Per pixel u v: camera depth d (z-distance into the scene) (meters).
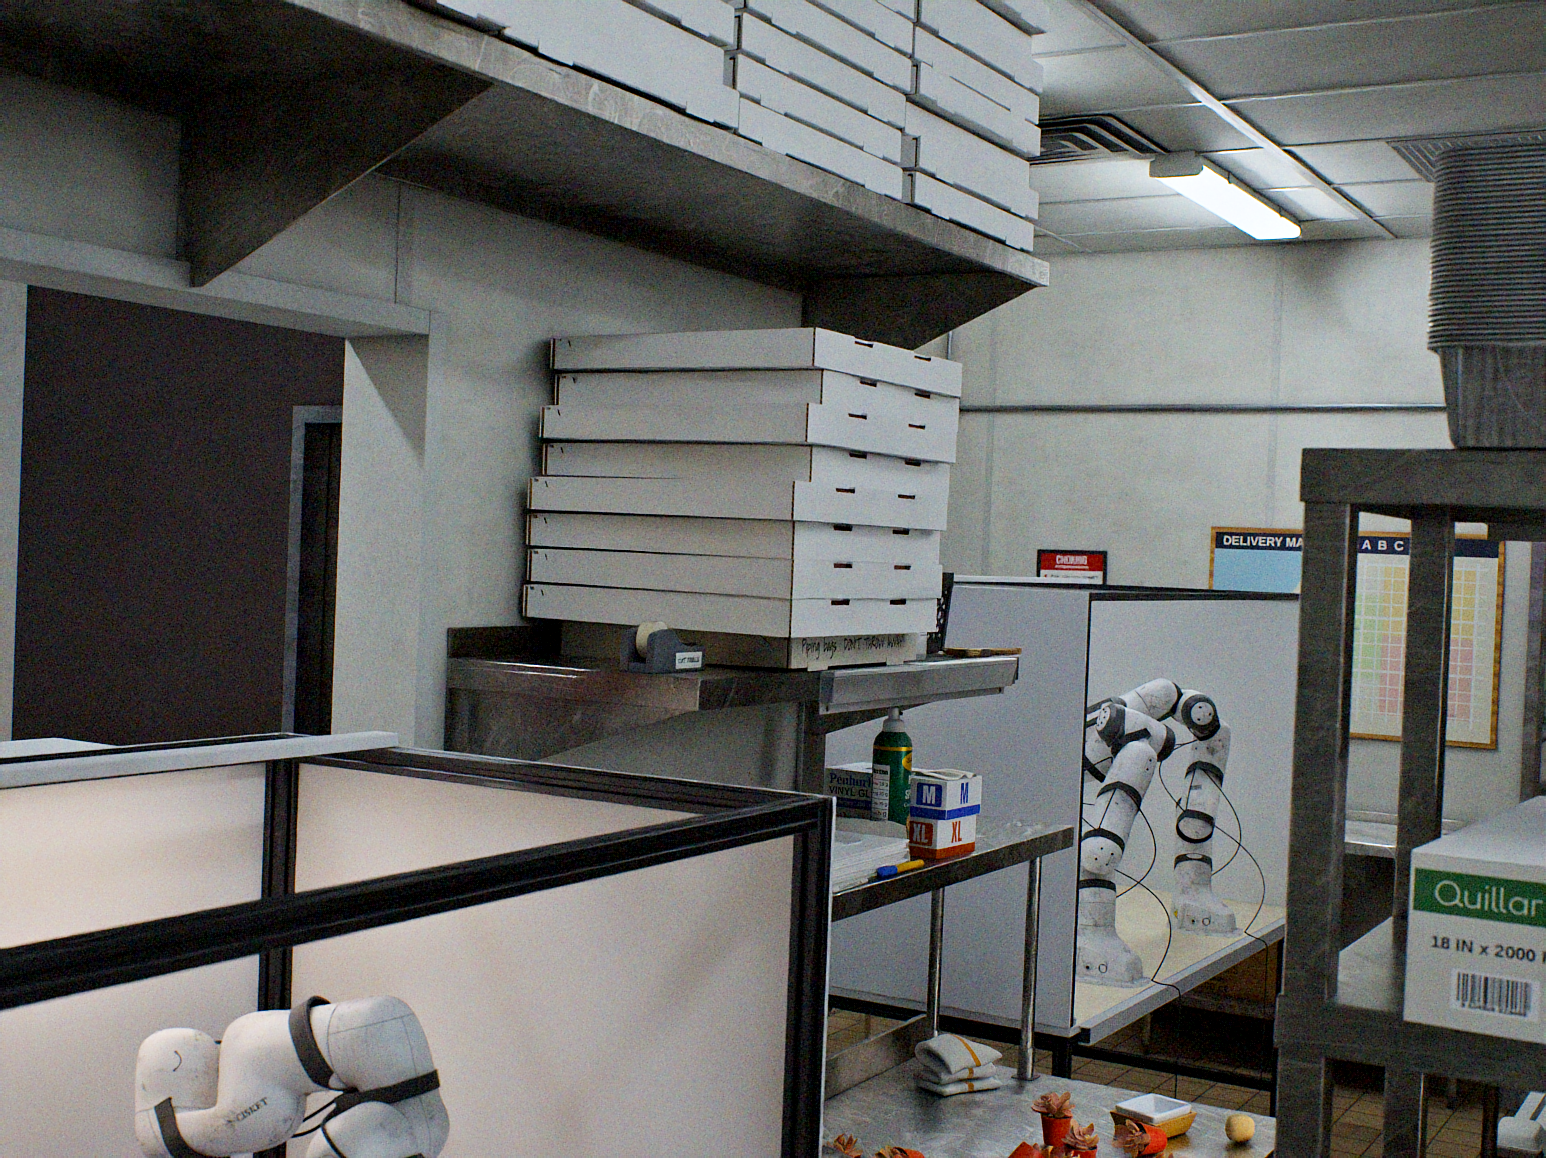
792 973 1.889
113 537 4.089
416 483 2.367
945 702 4.415
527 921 2.100
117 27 1.746
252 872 2.262
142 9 1.682
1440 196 1.424
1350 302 7.115
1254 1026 7.268
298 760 2.243
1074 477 7.692
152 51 1.830
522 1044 2.103
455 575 2.441
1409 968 1.432
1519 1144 4.834
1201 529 7.411
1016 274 2.872
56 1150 2.025
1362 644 7.068
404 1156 1.627
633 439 2.460
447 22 1.717
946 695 2.823
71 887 2.029
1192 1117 3.182
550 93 1.854
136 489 4.052
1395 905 1.864
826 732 3.241
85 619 4.135
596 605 2.476
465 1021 2.146
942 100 2.595
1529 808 1.724
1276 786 5.907
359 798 2.232
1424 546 1.853
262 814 2.272
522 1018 2.103
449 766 2.131
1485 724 6.835
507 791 2.117
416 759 2.148
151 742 4.019
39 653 4.216
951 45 2.649
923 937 4.439
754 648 2.437
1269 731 5.921
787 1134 1.890
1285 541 7.224
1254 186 6.211
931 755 4.433
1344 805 1.510
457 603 2.447
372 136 1.881
